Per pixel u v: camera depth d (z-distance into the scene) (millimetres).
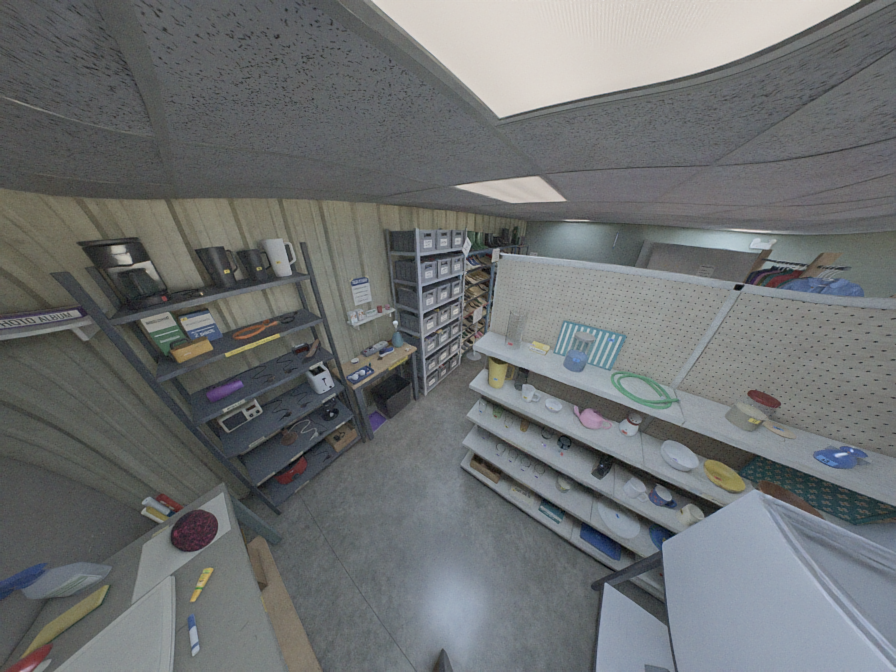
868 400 551
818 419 620
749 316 651
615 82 298
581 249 5196
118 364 955
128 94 273
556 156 674
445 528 1586
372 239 2085
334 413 1979
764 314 623
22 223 680
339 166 777
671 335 834
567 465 1239
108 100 282
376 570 1352
